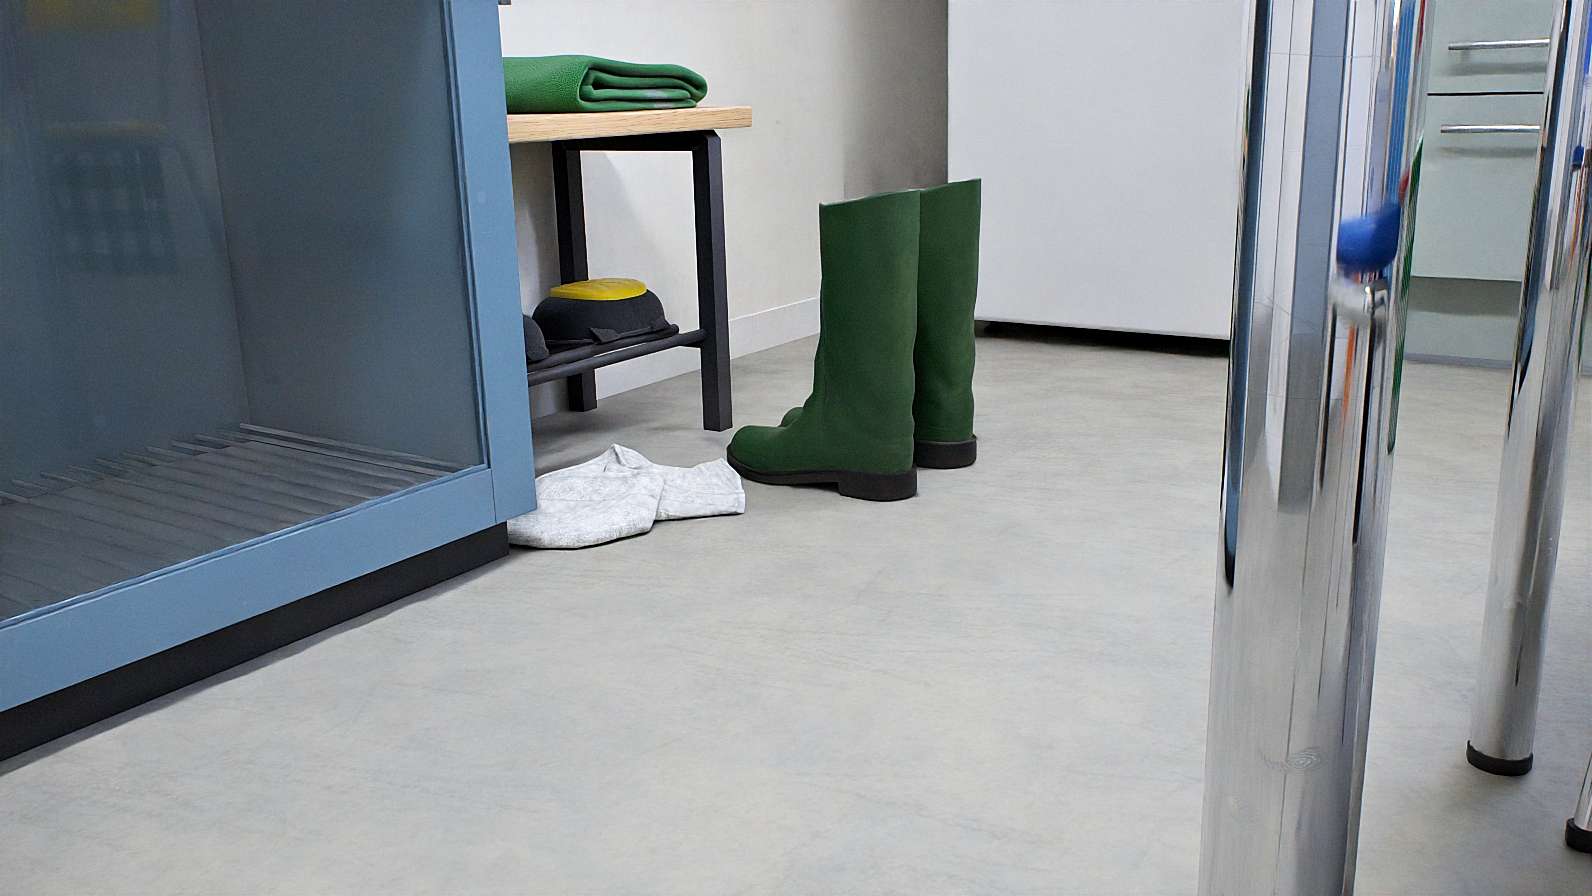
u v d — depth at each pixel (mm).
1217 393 2099
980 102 2449
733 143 2396
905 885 838
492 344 1342
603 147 1944
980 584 1333
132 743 1050
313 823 927
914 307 1565
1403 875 835
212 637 1163
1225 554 342
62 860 890
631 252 2203
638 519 1490
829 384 1612
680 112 1770
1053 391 2141
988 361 2380
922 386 1711
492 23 1291
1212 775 358
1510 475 905
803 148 2582
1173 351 2424
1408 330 2291
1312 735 336
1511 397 900
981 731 1033
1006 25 2388
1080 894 824
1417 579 1317
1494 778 946
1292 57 301
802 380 2267
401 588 1332
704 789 959
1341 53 295
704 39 2293
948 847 878
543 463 1805
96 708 1083
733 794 951
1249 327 323
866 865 861
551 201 2037
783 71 2496
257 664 1190
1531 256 871
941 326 1684
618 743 1029
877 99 2786
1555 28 837
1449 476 1644
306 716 1087
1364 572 328
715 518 1557
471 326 1323
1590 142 837
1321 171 303
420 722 1072
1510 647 926
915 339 1703
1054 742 1013
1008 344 2527
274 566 1162
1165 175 2294
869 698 1093
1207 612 1249
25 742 1038
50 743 1053
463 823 922
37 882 866
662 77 1820
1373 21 293
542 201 2021
